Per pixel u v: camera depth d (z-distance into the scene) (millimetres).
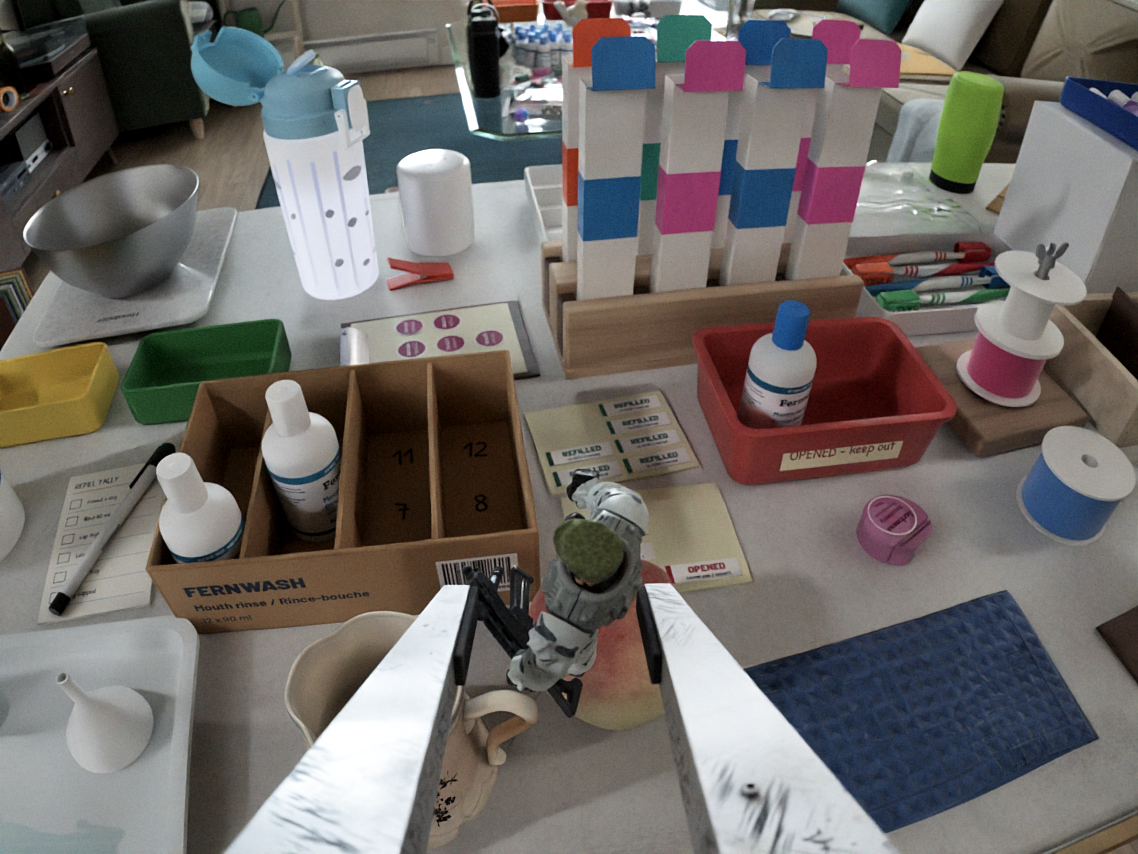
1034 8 2156
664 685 145
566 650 148
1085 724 348
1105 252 582
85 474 488
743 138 489
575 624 148
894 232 754
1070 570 430
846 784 336
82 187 644
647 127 518
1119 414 500
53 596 411
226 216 742
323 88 534
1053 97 1634
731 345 529
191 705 349
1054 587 421
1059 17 2031
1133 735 344
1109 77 1885
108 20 2514
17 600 409
